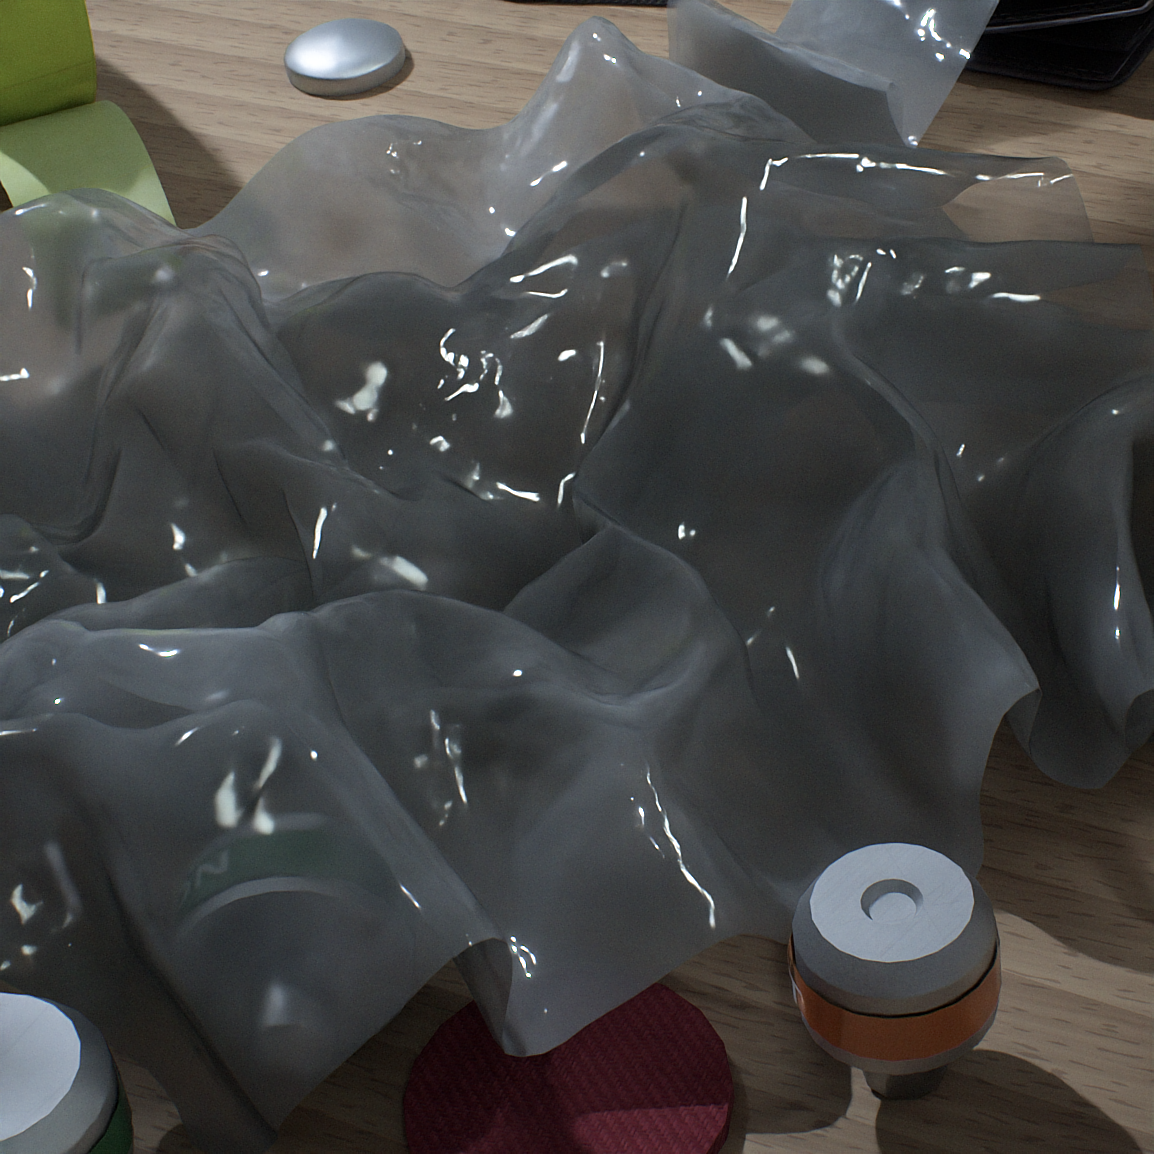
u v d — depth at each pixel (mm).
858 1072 405
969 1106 399
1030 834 438
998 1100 399
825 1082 405
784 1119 400
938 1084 401
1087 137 587
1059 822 439
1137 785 444
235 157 611
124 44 654
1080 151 583
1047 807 442
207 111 627
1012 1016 411
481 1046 411
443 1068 408
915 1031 381
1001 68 606
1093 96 599
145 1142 407
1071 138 587
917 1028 381
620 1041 409
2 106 593
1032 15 596
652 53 629
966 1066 404
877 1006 379
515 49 635
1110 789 444
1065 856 434
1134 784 444
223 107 628
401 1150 402
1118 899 426
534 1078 405
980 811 443
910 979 378
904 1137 396
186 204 598
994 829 439
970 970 381
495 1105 402
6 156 577
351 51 628
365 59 626
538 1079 405
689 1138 395
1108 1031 407
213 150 614
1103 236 559
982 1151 393
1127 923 422
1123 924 422
